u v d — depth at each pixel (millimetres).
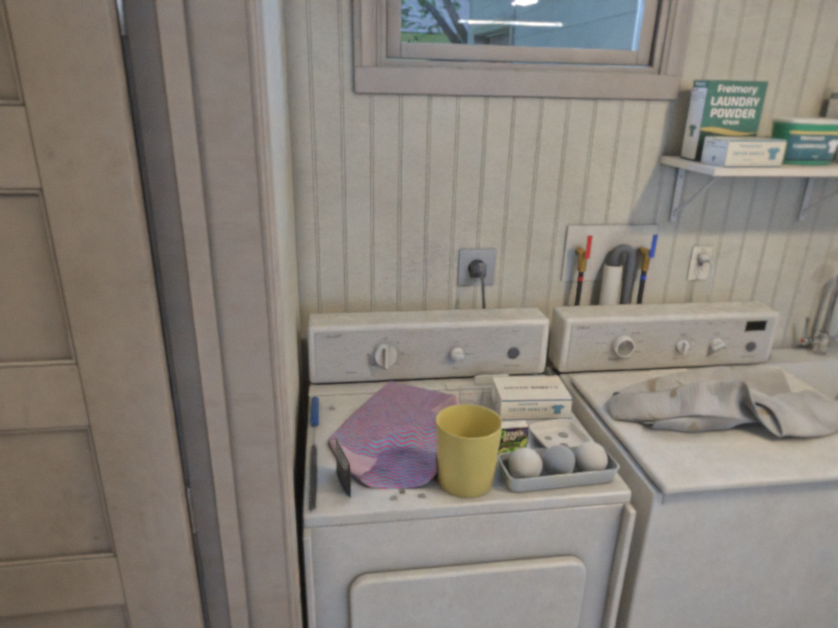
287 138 1534
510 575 1274
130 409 904
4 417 877
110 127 761
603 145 1797
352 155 1704
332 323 1656
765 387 1627
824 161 1683
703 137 1686
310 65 1605
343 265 1817
